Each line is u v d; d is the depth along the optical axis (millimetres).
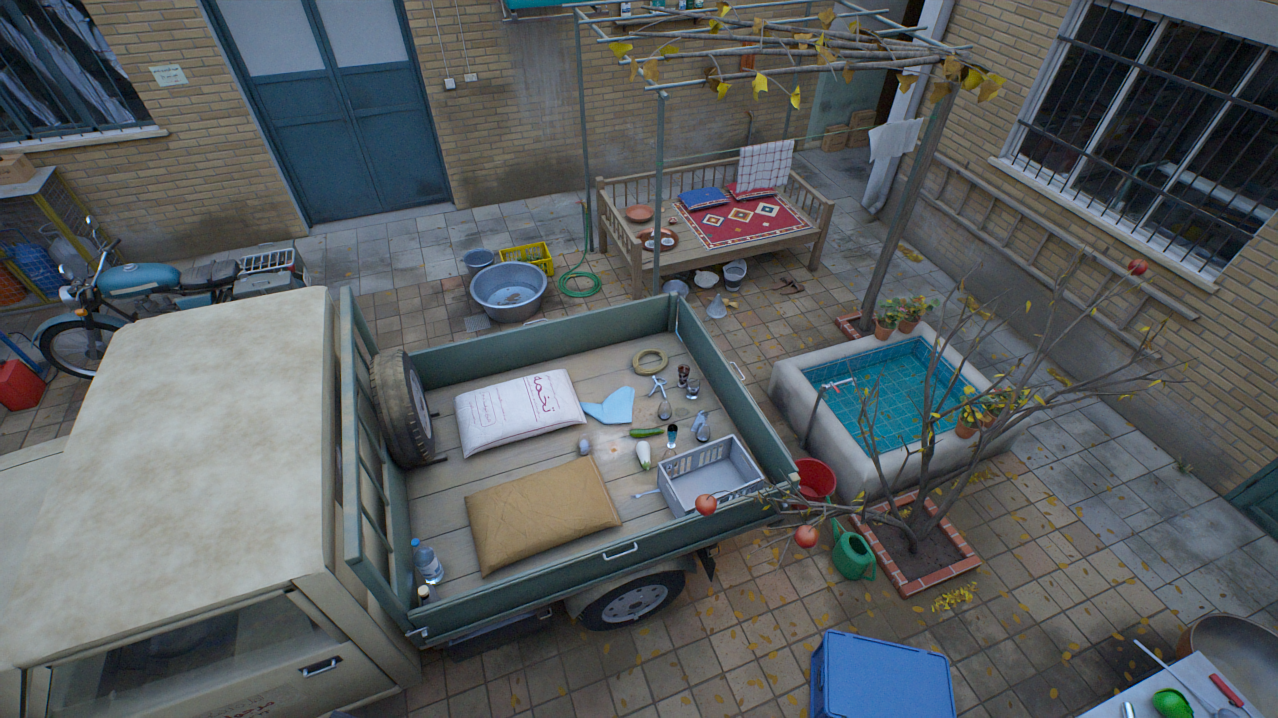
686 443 3168
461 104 5524
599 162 6459
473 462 3061
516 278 5221
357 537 1866
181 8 4350
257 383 2242
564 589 2531
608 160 6482
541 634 3158
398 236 5869
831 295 5289
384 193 6049
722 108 6554
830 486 3629
